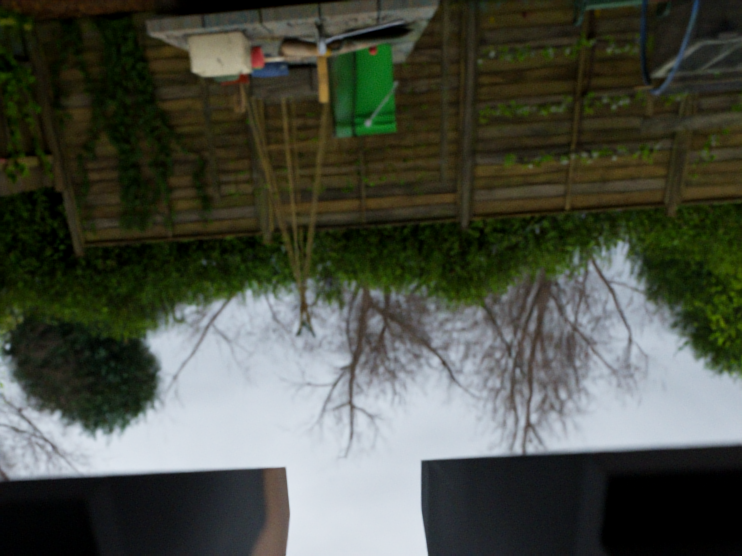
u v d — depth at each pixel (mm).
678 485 57
